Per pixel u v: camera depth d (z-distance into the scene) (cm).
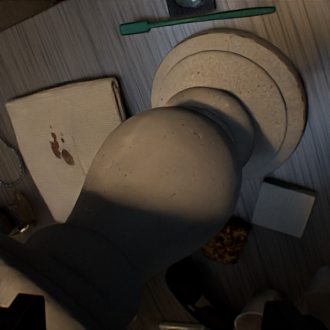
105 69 51.8
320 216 45.0
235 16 41.2
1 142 66.5
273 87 39.1
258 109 39.1
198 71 41.1
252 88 39.1
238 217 50.3
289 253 48.7
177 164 27.4
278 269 50.2
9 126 64.1
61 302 14.4
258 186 47.5
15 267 14.9
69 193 60.1
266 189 45.9
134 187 26.0
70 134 55.5
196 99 37.0
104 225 23.8
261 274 51.8
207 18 42.3
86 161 56.1
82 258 20.8
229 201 29.3
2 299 13.9
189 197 26.7
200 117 31.5
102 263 20.9
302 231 45.5
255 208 47.4
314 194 43.8
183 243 26.4
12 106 59.0
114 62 50.8
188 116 31.0
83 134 54.5
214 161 28.7
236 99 39.1
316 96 40.8
